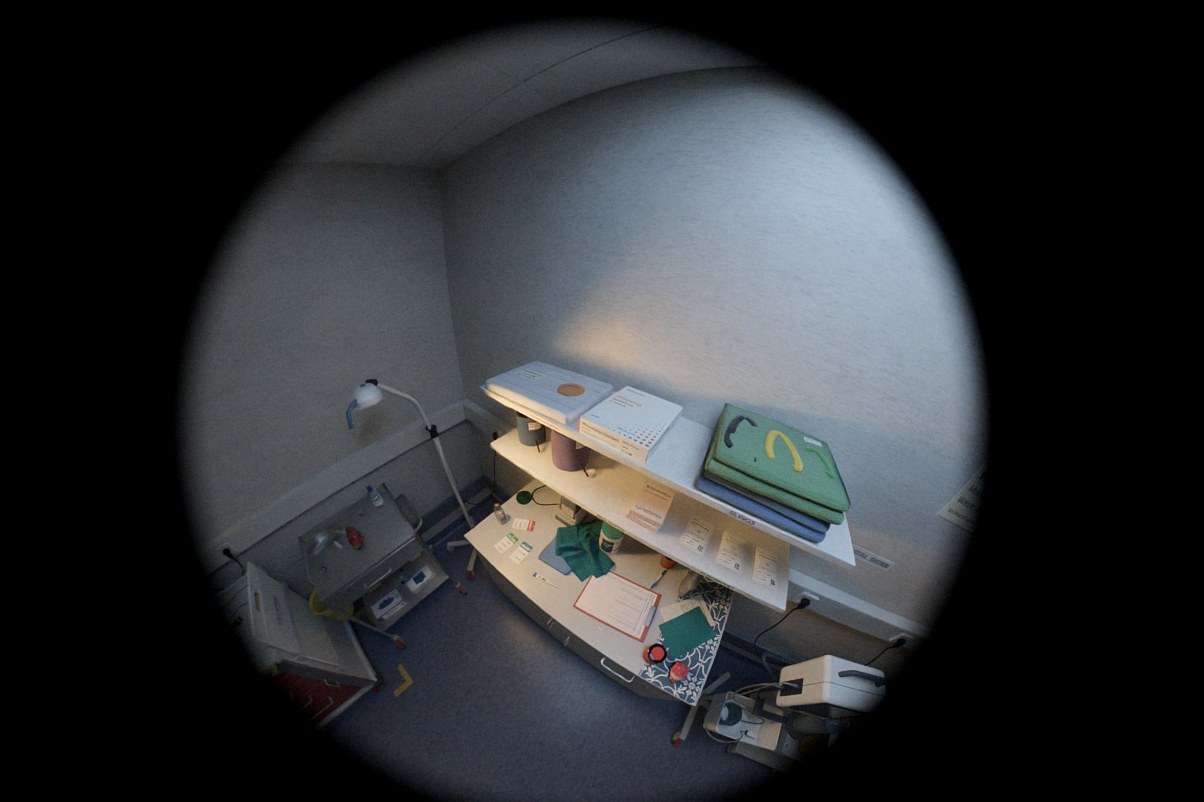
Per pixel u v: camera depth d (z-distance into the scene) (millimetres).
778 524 405
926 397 291
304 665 460
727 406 608
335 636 810
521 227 774
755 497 431
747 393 605
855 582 540
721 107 285
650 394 765
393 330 1069
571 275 763
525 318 978
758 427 517
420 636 1209
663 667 648
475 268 1018
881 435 397
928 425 300
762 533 683
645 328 706
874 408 393
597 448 627
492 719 873
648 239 571
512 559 1002
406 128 439
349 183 566
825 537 379
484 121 505
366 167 578
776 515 409
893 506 408
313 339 749
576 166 553
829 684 290
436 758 609
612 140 460
